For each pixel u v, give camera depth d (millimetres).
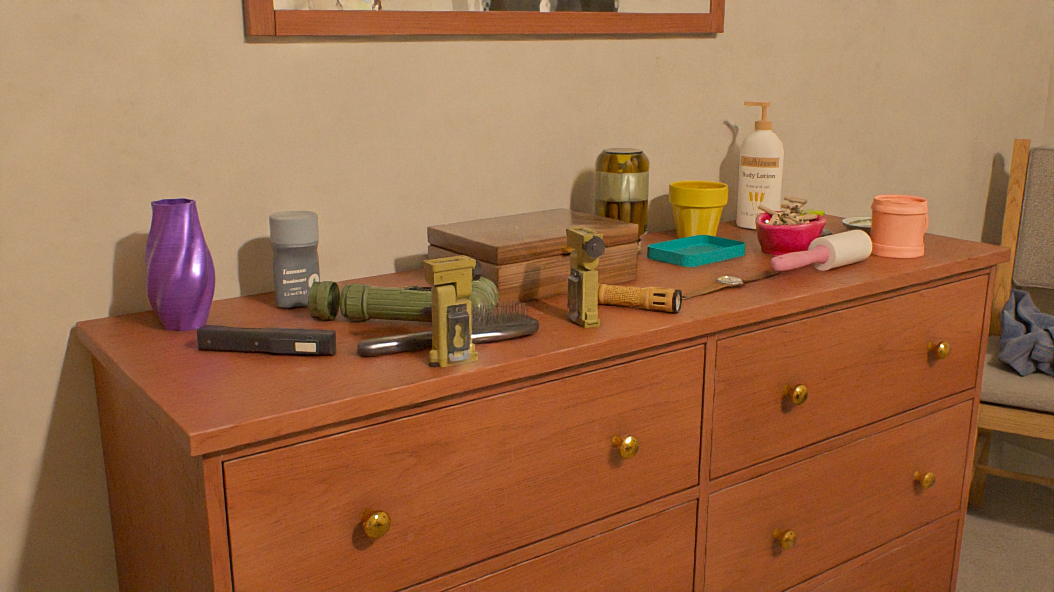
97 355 1239
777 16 1975
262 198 1447
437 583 1193
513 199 1703
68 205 1299
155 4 1307
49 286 1306
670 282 1521
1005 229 2451
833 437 1599
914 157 2335
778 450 1522
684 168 1918
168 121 1348
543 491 1261
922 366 1702
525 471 1237
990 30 2402
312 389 1077
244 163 1421
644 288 1373
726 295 1449
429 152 1589
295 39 1425
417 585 1178
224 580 1031
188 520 1067
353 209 1534
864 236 1628
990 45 2415
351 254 1549
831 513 1639
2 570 1349
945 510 1850
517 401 1206
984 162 2509
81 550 1405
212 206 1408
